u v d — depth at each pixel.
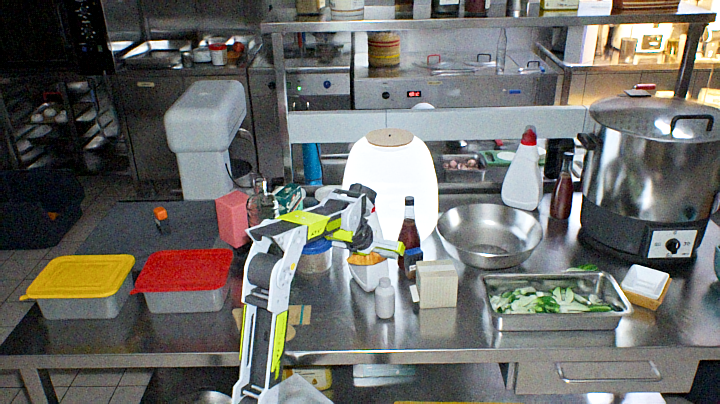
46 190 3.798
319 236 1.055
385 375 2.170
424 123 1.927
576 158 2.290
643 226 1.554
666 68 3.600
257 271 0.963
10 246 3.468
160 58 3.628
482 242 1.715
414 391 2.102
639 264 1.600
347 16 1.845
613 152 1.525
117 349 1.344
